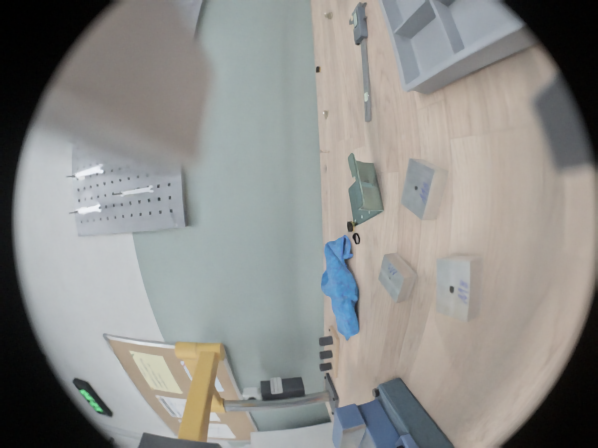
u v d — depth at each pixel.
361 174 0.287
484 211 0.127
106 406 0.565
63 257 0.458
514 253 0.099
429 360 0.182
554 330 0.057
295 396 0.591
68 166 0.420
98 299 0.521
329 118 0.480
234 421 0.723
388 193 0.273
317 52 0.502
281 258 0.640
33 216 0.385
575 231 0.052
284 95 0.560
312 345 0.718
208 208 0.574
